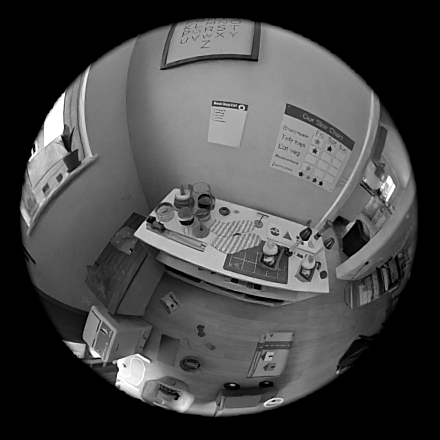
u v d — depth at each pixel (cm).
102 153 42.5
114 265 52.7
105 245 61.6
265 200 63.4
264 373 33.3
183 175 68.3
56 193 19.4
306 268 37.4
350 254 108.5
